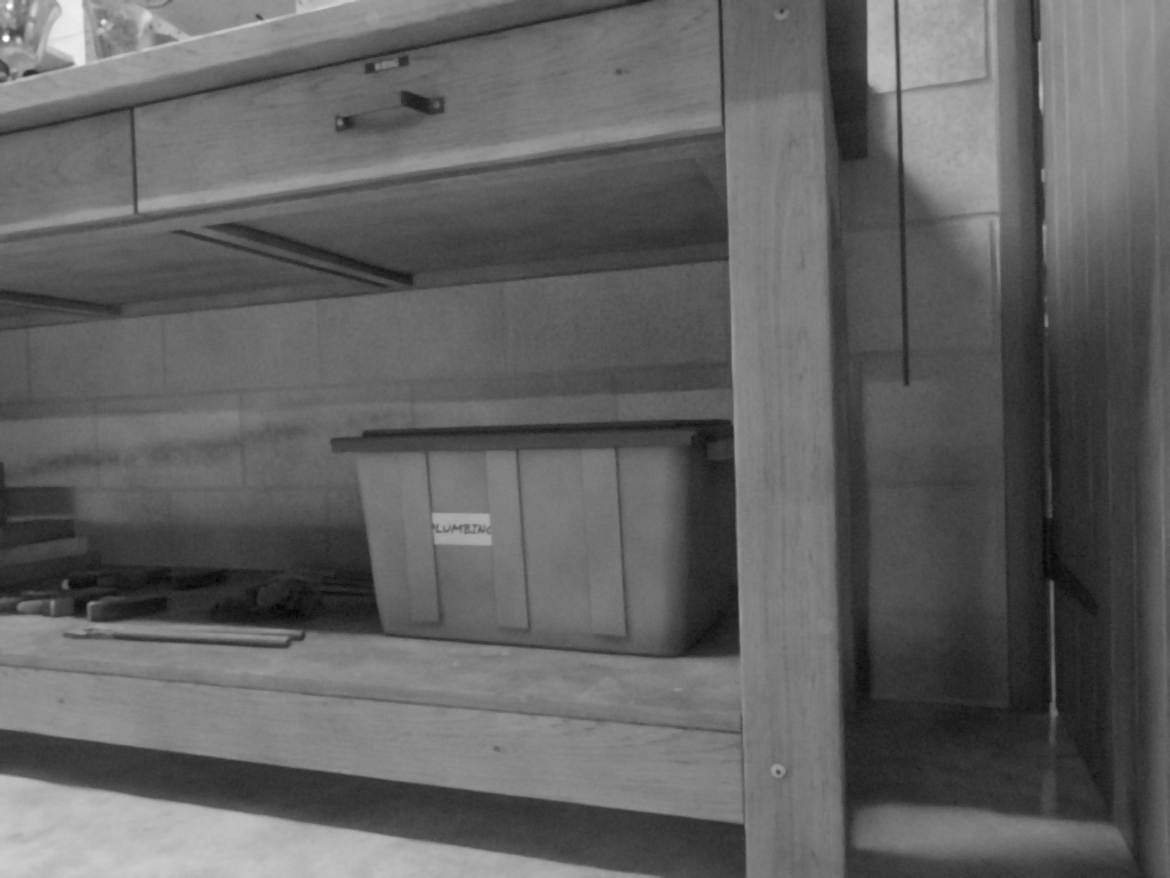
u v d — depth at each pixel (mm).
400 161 874
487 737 863
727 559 1169
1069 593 1089
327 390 1644
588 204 1060
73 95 967
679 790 797
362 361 1615
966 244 1259
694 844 887
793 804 760
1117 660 856
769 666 763
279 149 924
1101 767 937
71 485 1877
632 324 1435
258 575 1628
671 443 915
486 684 889
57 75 975
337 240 1212
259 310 1691
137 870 868
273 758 954
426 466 1052
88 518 1862
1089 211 933
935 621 1290
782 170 746
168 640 1113
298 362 1663
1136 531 776
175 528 1780
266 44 876
